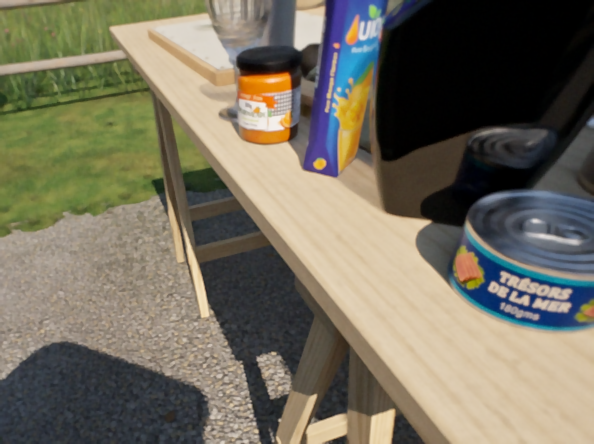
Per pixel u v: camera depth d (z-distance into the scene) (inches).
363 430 15.63
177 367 47.53
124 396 45.06
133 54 31.79
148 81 27.45
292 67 14.98
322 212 12.72
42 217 75.55
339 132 13.30
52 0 102.83
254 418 41.90
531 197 9.70
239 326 51.66
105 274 61.67
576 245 8.29
